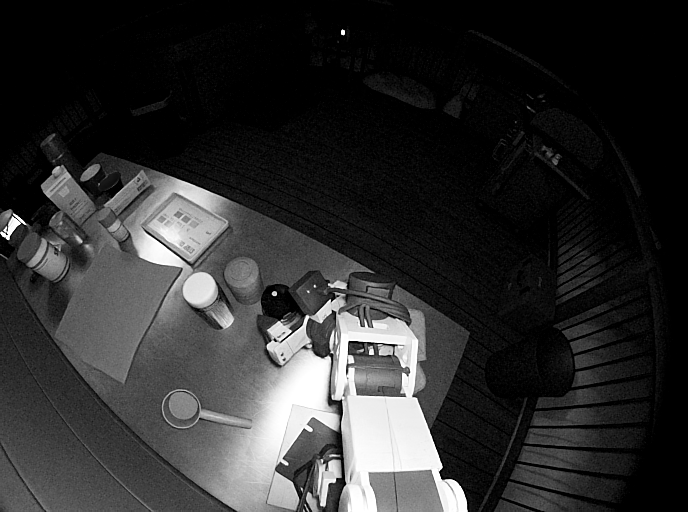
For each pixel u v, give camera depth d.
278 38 1.745
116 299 0.556
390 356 0.272
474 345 1.495
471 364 1.459
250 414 0.500
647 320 1.199
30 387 0.296
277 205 1.745
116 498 0.257
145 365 0.517
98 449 0.326
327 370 0.530
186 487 0.419
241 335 0.545
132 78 1.520
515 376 1.143
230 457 0.472
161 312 0.554
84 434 0.330
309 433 0.472
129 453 0.390
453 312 1.555
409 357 0.259
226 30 1.272
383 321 0.305
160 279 0.574
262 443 0.484
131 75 1.483
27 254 0.430
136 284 0.568
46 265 0.499
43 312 0.541
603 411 0.969
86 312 0.543
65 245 0.608
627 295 1.252
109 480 0.280
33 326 0.478
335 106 2.218
